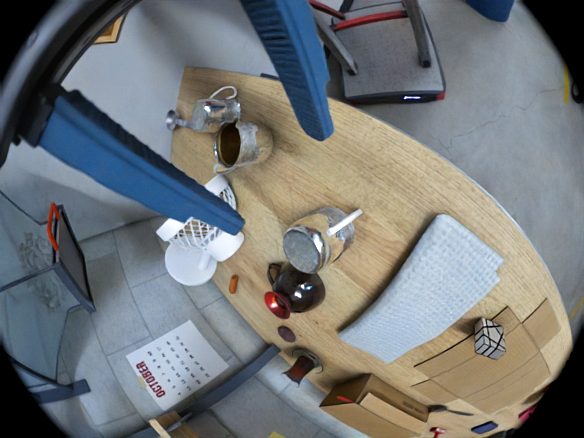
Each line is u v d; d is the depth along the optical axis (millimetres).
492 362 129
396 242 243
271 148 332
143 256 657
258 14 52
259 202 401
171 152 680
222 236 396
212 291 678
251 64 722
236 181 434
